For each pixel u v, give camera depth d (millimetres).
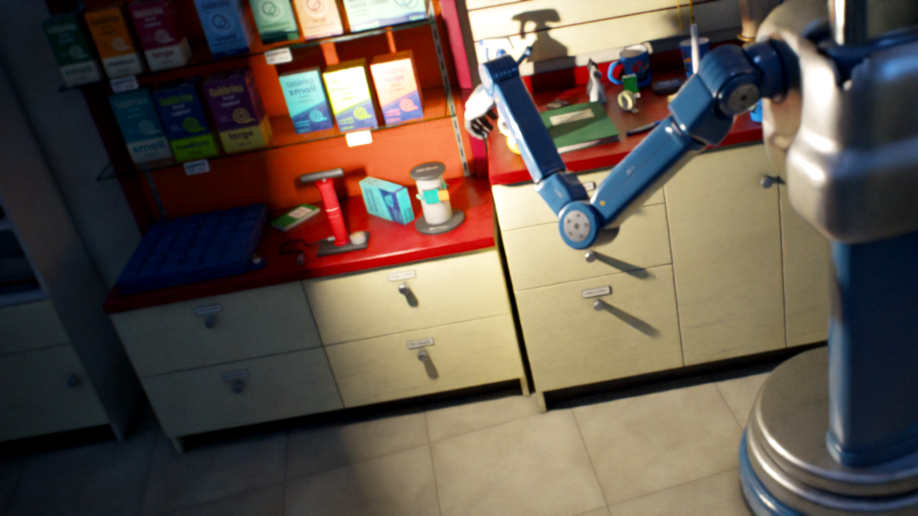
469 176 3052
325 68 2850
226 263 2682
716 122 1916
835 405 2121
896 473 2122
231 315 2741
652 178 1994
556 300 2701
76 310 2940
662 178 2008
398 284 2744
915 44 1667
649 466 2646
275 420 3015
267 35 2586
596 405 2911
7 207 2663
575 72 2937
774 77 1873
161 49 2533
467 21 2846
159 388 2839
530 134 2176
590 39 2885
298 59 2829
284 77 2646
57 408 2982
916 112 1698
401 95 2659
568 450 2753
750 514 2398
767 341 2841
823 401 2366
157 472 2932
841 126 1713
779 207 2637
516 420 2905
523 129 2176
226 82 2593
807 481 2198
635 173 2014
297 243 2821
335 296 2743
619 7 2846
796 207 1888
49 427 3014
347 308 2766
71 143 2906
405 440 2898
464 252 2714
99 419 3017
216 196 3013
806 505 2202
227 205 3032
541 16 2837
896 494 2140
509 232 2583
